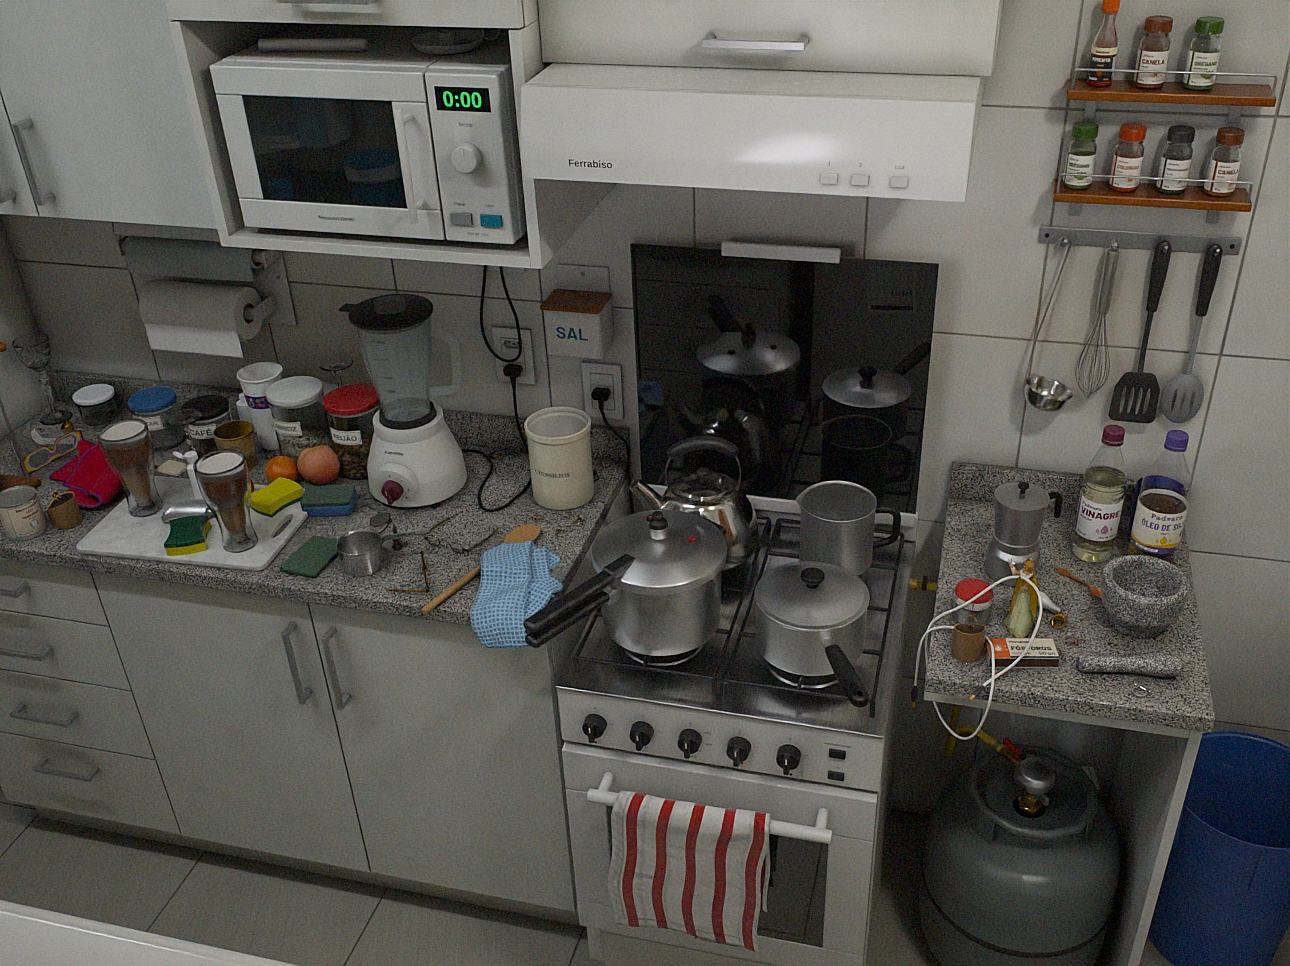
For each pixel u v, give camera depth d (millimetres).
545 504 2358
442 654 2195
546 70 1749
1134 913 2207
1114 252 2017
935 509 2400
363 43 1883
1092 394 2194
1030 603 1978
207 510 2340
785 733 1946
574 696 2021
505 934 2596
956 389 2255
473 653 2174
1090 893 2233
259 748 2469
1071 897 2220
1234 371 2106
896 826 2810
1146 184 1975
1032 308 2138
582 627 2311
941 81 1631
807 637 1917
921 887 2468
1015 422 2260
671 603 1946
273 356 2614
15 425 2705
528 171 1719
